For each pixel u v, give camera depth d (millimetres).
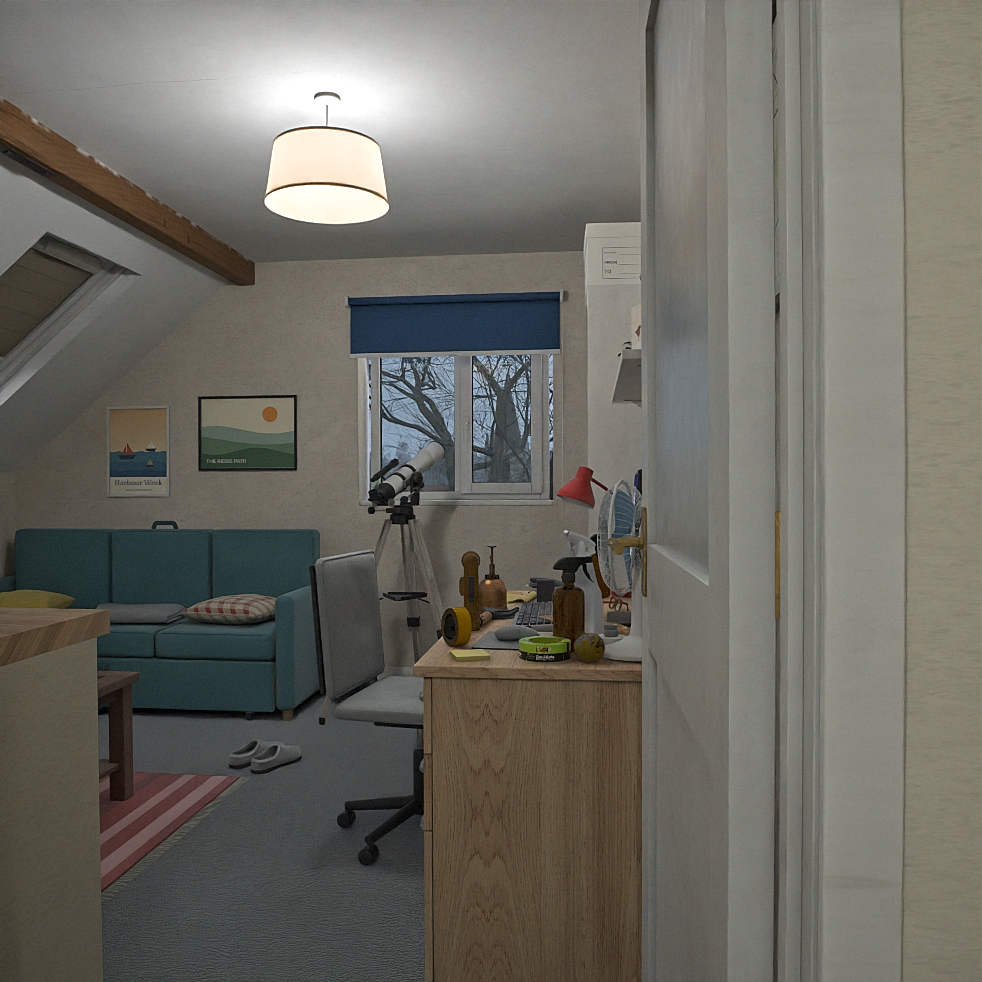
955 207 624
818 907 637
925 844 629
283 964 2035
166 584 4884
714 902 814
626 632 2300
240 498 5062
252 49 2559
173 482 5110
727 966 750
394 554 4958
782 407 687
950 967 628
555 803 1872
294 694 4156
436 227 4373
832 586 622
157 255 4328
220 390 5072
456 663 1916
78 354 4589
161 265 4430
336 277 4987
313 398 5007
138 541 4904
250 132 3170
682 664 1036
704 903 957
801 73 664
